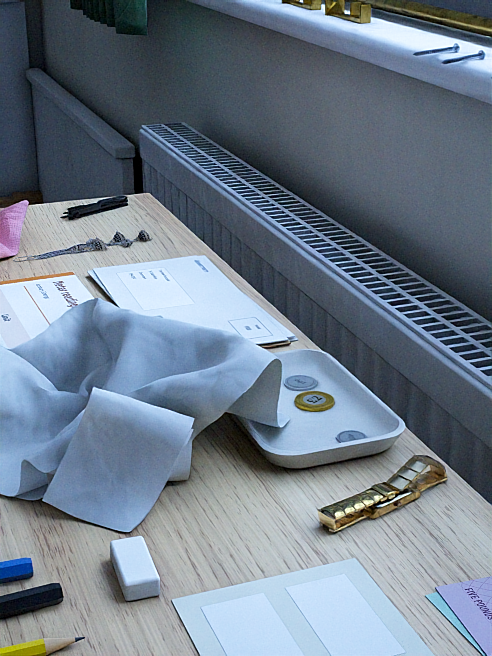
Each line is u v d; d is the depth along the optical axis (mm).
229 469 713
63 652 548
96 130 2075
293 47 1291
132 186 1990
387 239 1134
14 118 2728
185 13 1648
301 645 550
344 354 1033
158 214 1233
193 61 1644
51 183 2640
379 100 1108
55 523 655
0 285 1024
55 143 2523
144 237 1142
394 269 1037
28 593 576
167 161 1491
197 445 742
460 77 896
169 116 1798
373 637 555
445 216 1018
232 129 1525
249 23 1411
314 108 1259
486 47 969
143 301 970
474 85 878
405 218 1091
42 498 681
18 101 2717
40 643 543
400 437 751
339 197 1229
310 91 1263
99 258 1096
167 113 1807
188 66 1670
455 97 974
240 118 1490
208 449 737
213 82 1573
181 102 1727
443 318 920
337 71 1190
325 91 1225
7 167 2764
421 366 891
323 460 708
